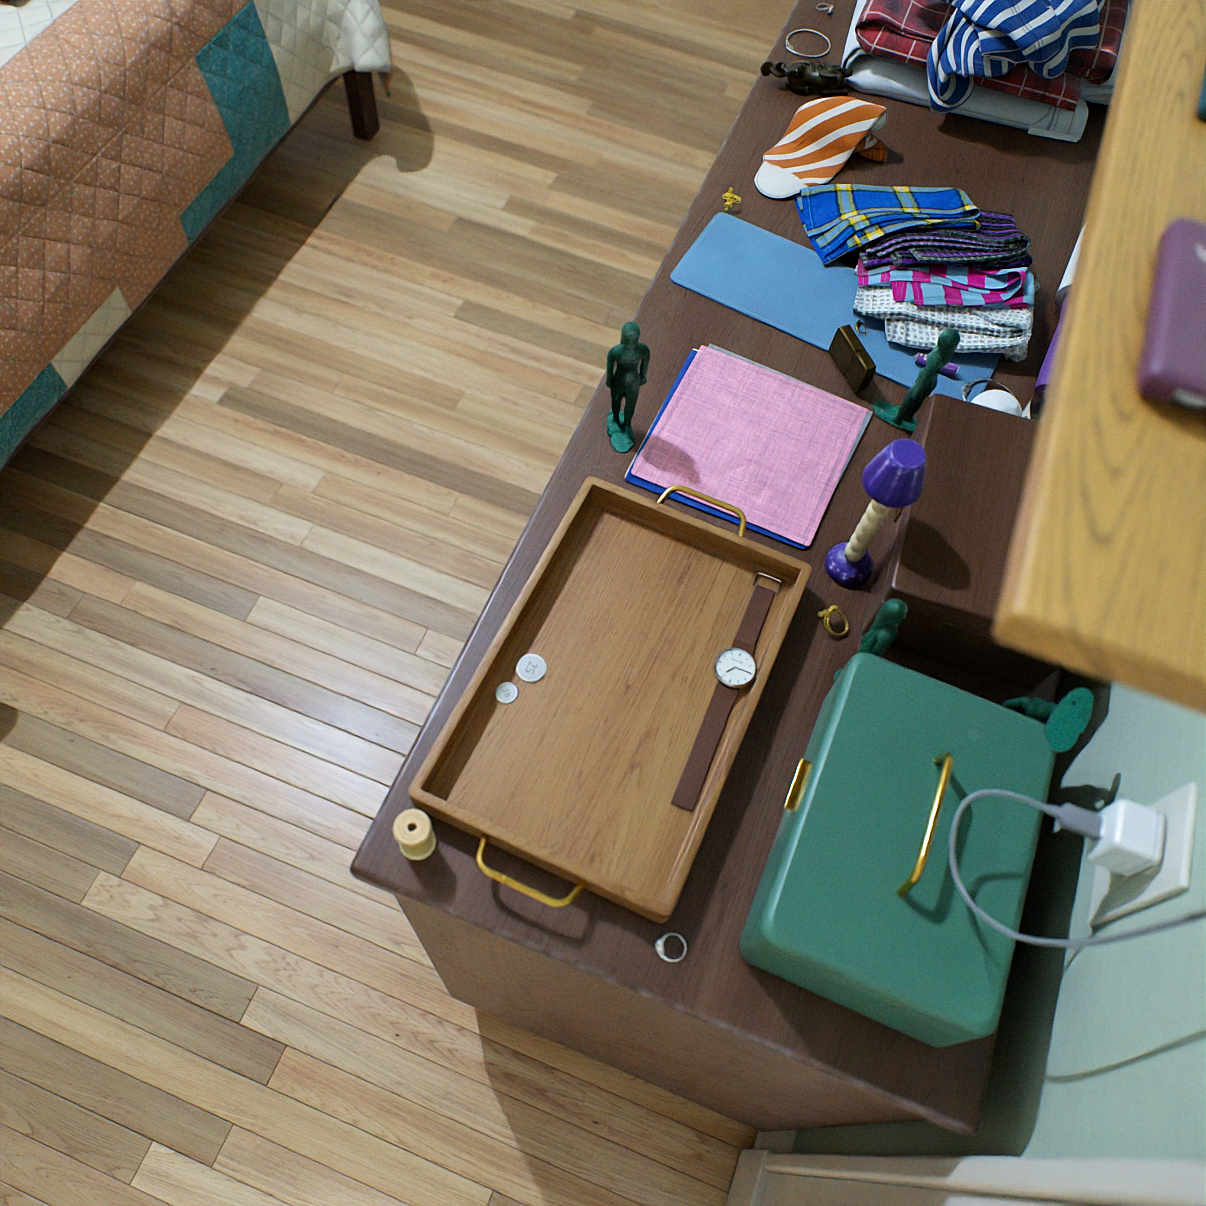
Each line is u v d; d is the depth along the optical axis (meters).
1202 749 0.624
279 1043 1.451
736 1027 0.695
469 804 0.752
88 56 1.577
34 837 1.568
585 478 0.908
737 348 0.994
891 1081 0.684
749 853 0.753
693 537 0.871
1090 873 0.715
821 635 0.846
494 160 2.383
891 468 0.732
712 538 0.860
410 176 2.340
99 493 1.875
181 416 1.971
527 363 2.090
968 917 0.655
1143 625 0.354
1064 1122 0.623
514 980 0.981
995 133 1.180
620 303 2.188
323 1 2.006
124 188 1.684
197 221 1.877
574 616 0.833
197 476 1.907
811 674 0.827
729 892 0.738
